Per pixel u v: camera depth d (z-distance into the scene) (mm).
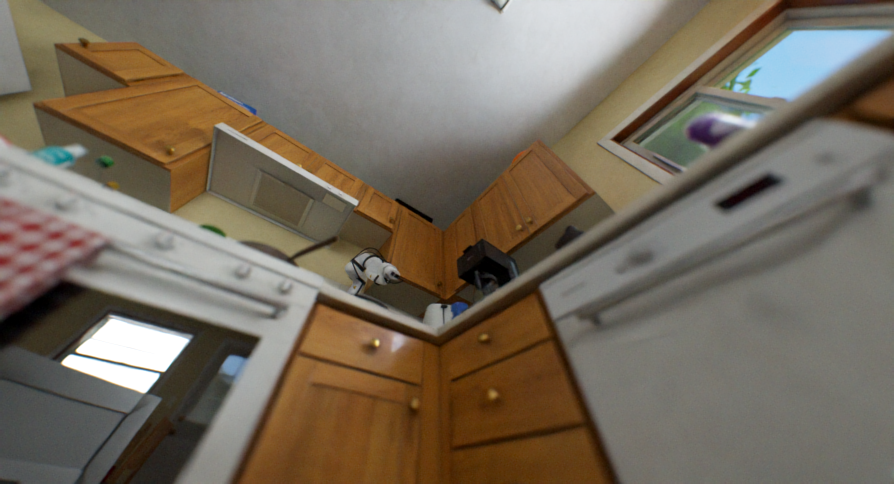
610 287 523
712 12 1323
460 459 626
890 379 242
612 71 1619
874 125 343
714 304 383
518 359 632
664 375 391
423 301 1619
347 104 1769
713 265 406
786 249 347
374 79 1663
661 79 1397
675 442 346
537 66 1607
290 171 1262
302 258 1453
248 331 541
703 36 1300
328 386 625
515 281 731
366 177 2165
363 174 2146
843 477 238
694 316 395
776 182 386
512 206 1465
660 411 374
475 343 788
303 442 530
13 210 380
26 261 360
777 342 315
